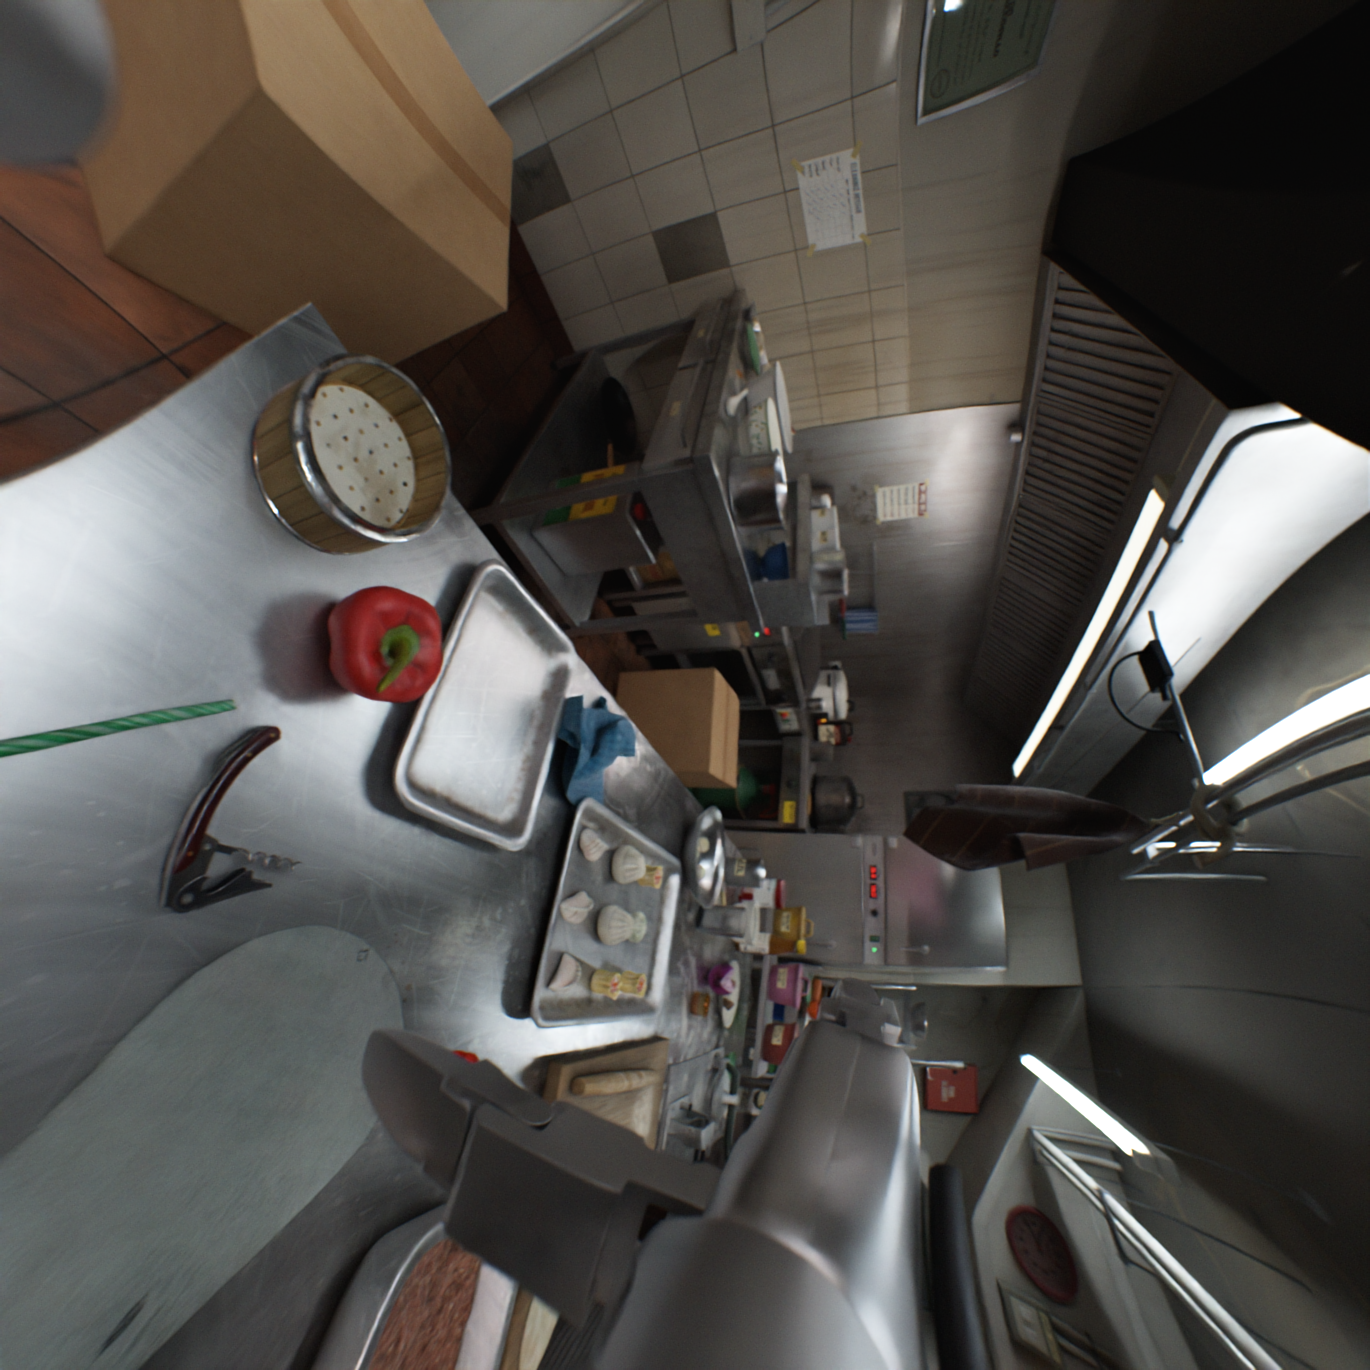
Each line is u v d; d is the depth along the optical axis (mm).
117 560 196
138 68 571
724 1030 1185
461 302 910
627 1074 594
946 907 2342
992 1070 2881
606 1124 98
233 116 512
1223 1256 1482
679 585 2217
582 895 587
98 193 647
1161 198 897
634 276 1728
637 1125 646
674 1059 860
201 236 638
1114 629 1319
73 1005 176
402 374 308
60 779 176
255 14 494
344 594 331
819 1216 66
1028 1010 3016
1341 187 641
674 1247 56
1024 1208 1941
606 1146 90
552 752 539
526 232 1612
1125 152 1069
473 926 430
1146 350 1289
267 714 273
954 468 2193
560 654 583
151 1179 194
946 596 2902
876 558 2754
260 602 271
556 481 1572
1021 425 1903
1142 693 1546
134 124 590
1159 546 1049
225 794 243
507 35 1060
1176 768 1684
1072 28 1038
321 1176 254
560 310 1870
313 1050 266
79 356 631
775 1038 1238
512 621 517
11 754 162
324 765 309
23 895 167
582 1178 79
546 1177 79
